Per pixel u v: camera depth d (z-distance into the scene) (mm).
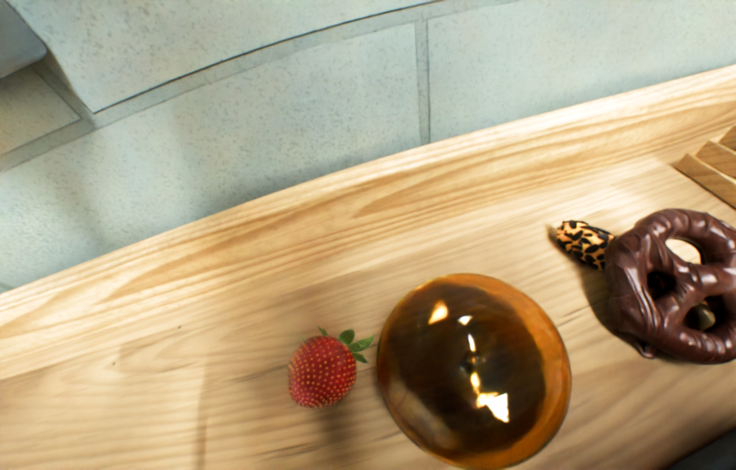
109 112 127
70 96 115
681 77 213
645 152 232
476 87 177
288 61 136
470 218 225
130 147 144
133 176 157
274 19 120
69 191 150
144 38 109
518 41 157
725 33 185
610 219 198
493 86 179
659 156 230
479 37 151
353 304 195
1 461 154
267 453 141
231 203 197
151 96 128
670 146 236
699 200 191
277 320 197
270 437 147
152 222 188
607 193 214
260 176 187
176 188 173
